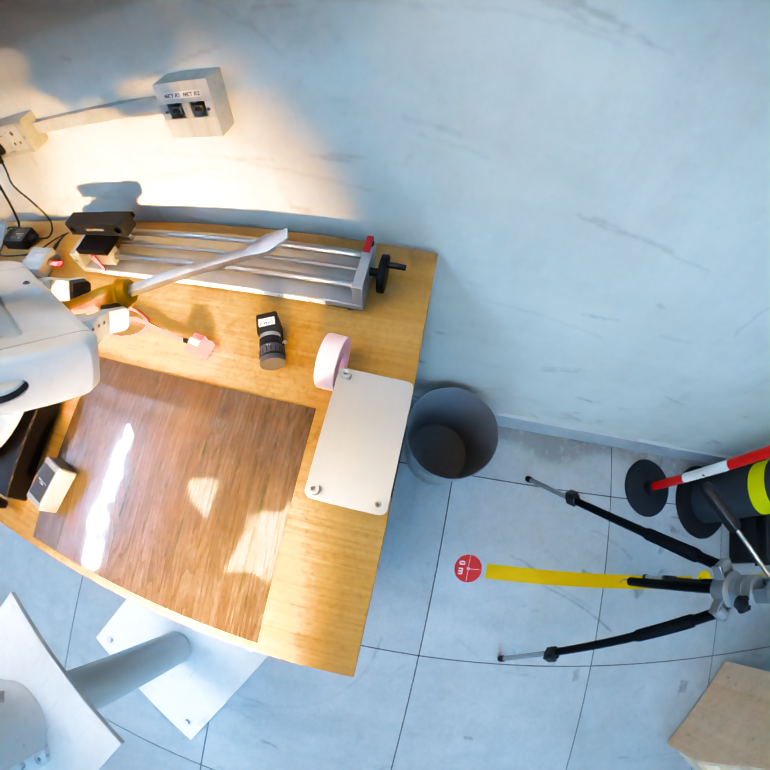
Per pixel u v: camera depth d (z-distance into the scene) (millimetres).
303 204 550
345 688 903
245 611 365
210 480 425
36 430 402
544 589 1034
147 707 815
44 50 287
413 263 567
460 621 997
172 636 880
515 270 590
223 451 441
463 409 1092
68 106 379
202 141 452
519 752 804
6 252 593
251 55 328
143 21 276
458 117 372
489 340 805
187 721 798
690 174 335
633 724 811
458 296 691
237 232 590
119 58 319
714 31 188
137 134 439
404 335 514
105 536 385
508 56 290
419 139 412
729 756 543
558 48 267
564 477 1185
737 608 372
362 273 484
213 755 770
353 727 849
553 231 494
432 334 835
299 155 463
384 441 376
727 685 765
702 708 770
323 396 475
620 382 833
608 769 746
